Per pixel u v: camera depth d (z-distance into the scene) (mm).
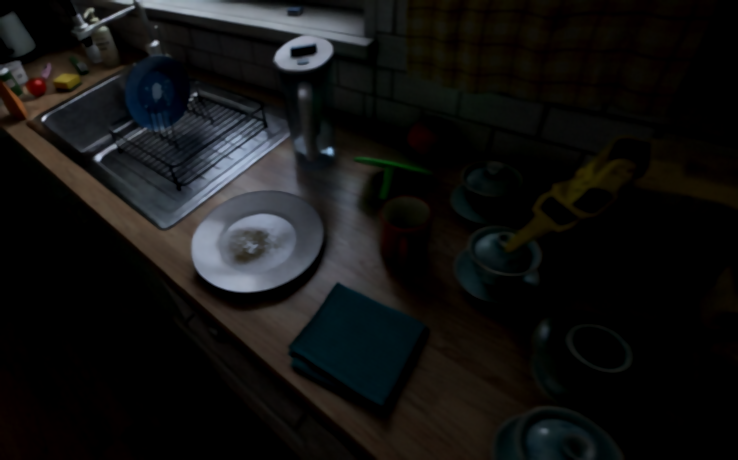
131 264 1264
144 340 1771
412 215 709
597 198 453
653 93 532
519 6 584
